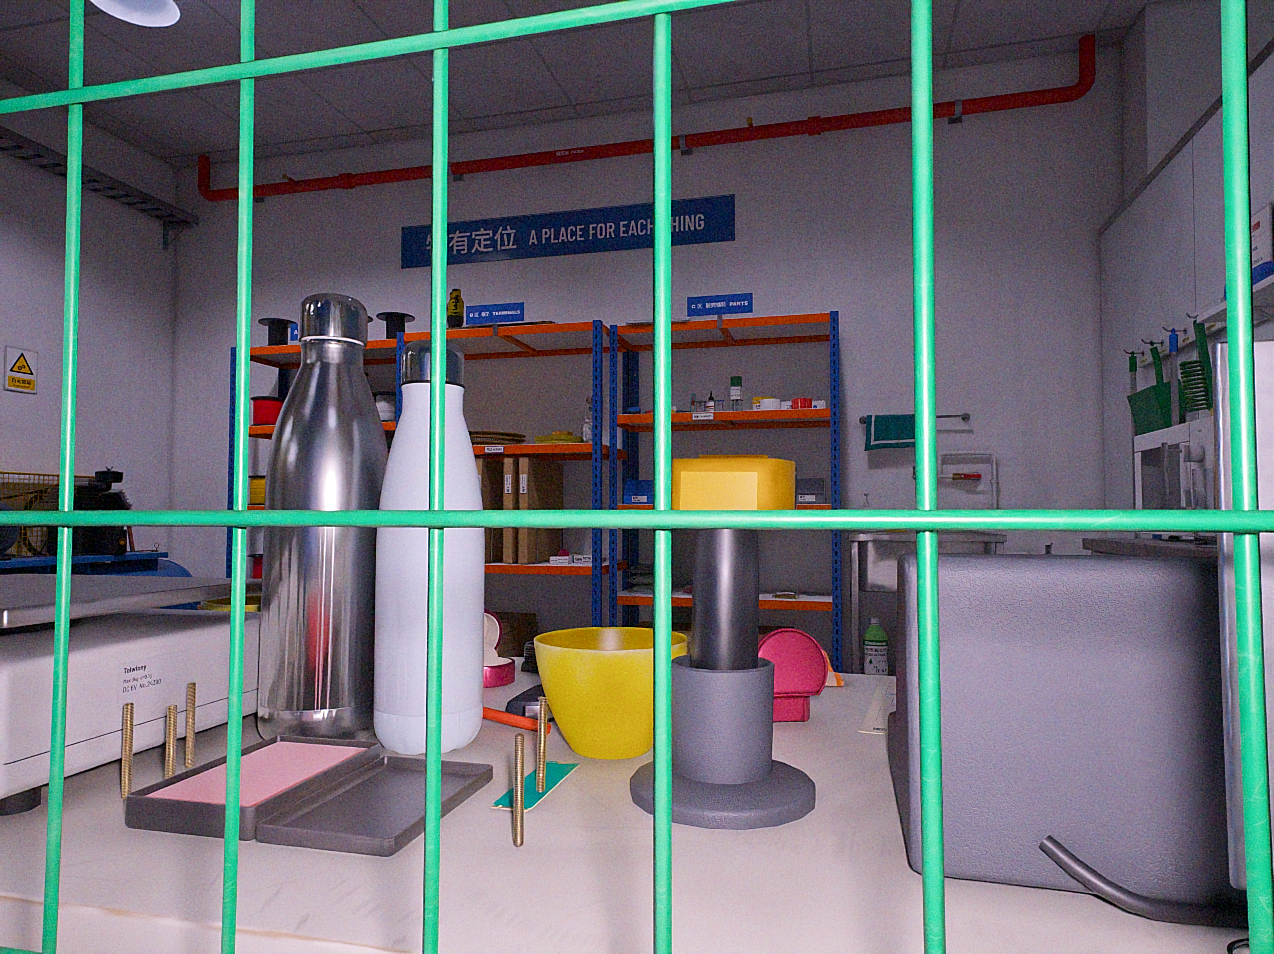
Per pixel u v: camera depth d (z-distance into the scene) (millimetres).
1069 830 321
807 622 3966
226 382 4890
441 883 333
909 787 340
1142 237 3186
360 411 545
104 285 4538
